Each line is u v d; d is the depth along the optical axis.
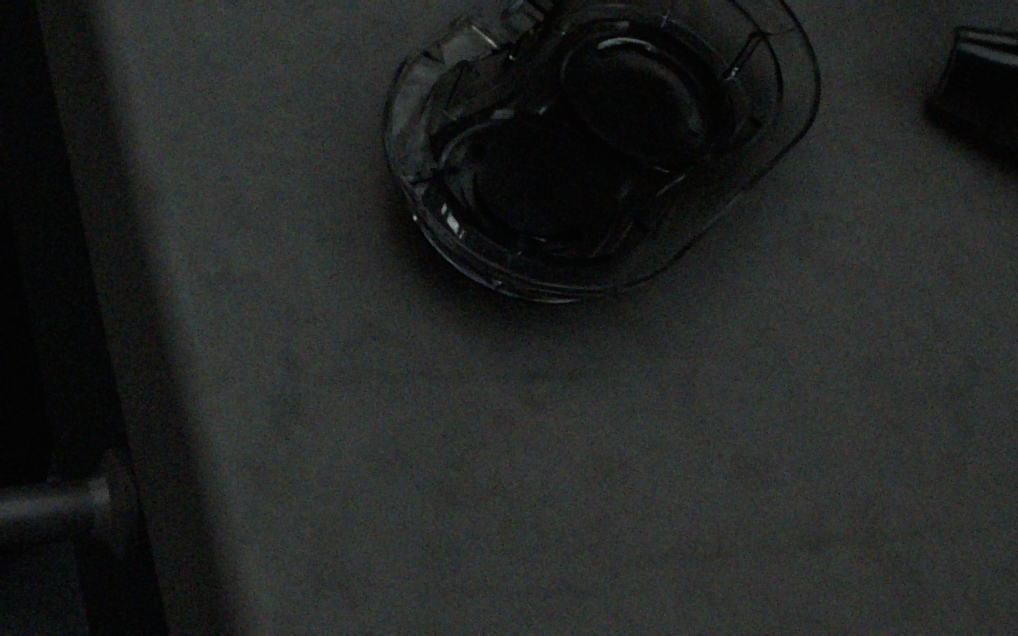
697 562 0.185
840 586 0.190
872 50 0.243
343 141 0.200
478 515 0.179
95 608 0.337
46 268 0.354
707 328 0.204
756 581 0.187
